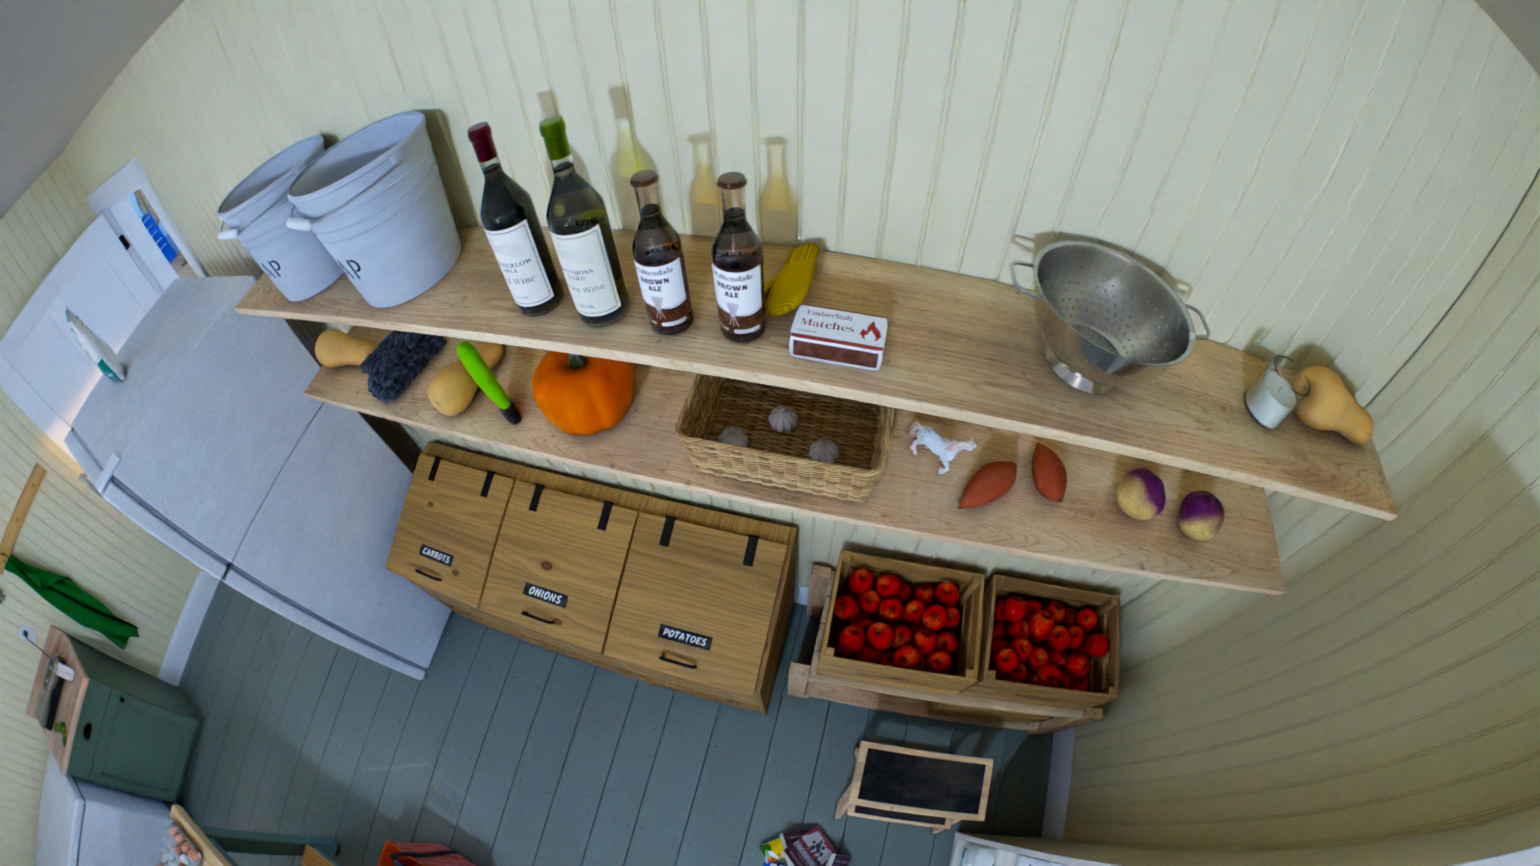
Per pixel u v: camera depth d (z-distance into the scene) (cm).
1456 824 22.5
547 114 71.2
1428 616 44.5
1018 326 73.9
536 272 70.2
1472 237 33.5
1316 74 34.8
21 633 71.6
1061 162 60.7
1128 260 65.2
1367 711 52.7
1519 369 28.6
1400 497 56.9
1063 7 44.1
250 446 108.3
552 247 86.5
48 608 92.6
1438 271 41.8
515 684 202.4
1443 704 35.4
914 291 77.8
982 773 142.0
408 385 113.1
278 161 76.0
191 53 53.9
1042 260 65.1
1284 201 50.5
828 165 71.2
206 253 117.1
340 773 170.6
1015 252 74.6
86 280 104.3
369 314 80.0
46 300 82.6
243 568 107.6
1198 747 101.4
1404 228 41.5
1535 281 22.9
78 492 117.9
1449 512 43.9
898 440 104.2
